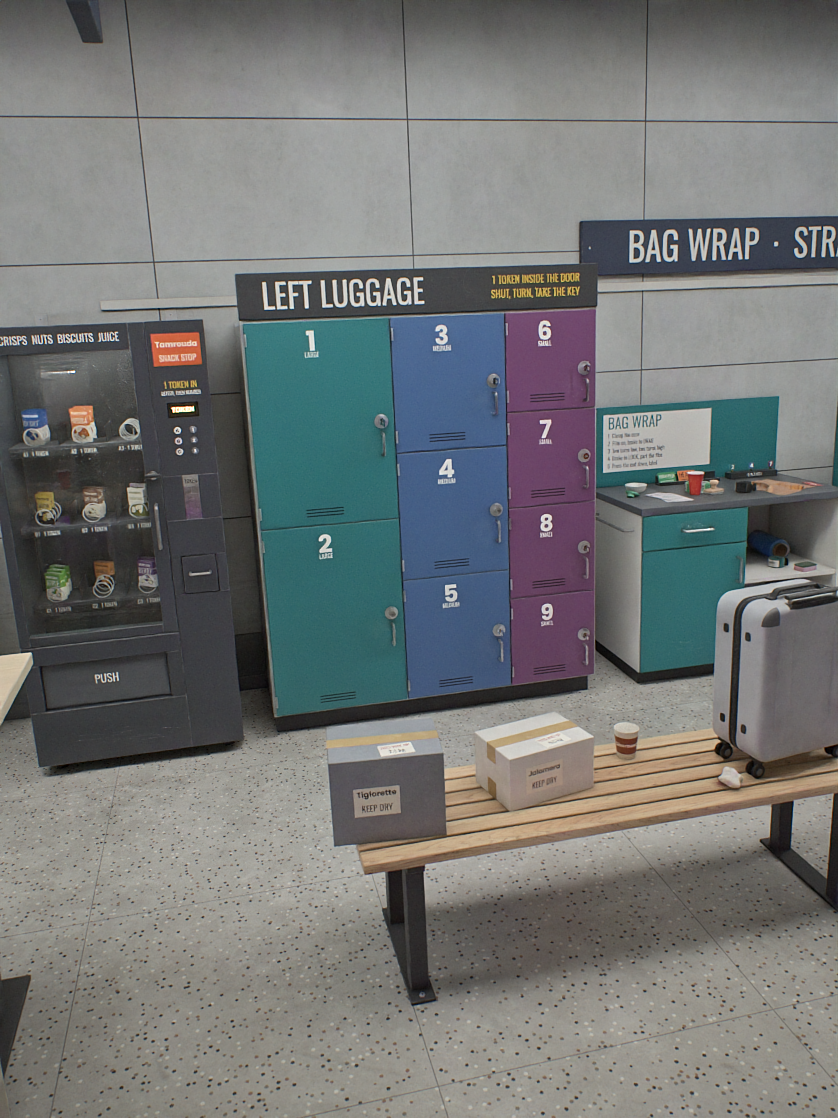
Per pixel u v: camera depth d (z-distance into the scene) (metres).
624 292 4.558
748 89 4.466
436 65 4.105
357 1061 2.215
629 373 4.665
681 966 2.491
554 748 2.484
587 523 4.103
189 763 3.811
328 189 4.120
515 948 2.592
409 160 4.173
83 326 3.355
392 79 4.076
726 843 3.062
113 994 2.479
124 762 3.846
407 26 4.040
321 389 3.689
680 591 4.297
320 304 3.620
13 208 3.846
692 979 2.440
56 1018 2.400
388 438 3.800
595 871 2.938
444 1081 2.145
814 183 4.660
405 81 4.090
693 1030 2.265
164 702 3.756
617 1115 2.033
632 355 4.646
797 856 2.951
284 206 4.094
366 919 2.749
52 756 3.700
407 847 2.318
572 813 2.447
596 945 2.590
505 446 3.928
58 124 3.813
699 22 4.335
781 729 2.537
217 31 3.870
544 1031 2.283
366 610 3.953
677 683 4.421
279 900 2.860
